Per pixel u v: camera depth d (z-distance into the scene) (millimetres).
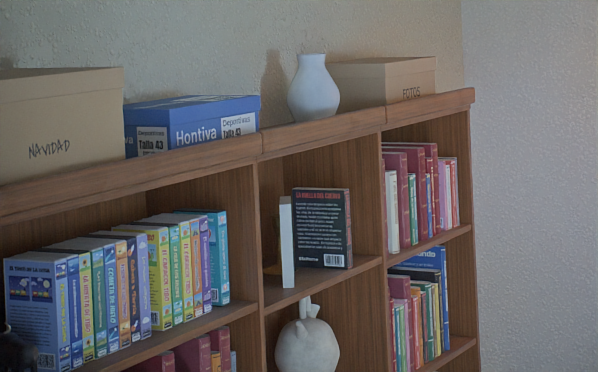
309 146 2930
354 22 3766
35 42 2585
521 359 4440
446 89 4335
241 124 2802
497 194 4438
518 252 4417
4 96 2130
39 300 2287
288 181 3375
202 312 2651
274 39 3374
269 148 2746
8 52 2520
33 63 2579
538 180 4363
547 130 4335
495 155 4432
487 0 4406
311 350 3152
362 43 3808
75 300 2313
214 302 2722
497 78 4408
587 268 4303
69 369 2298
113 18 2798
